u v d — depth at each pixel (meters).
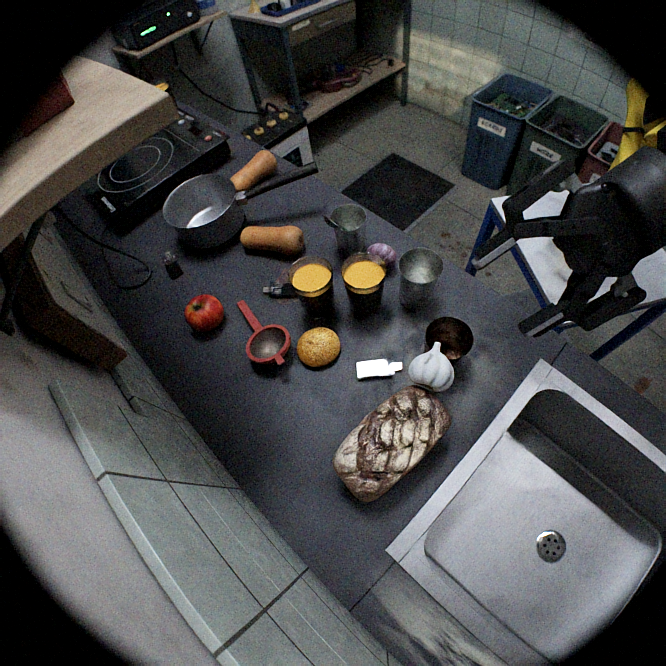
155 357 0.620
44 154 0.176
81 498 0.209
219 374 0.594
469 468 0.489
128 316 0.668
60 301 0.324
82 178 0.181
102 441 0.270
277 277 0.674
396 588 0.432
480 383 0.545
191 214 0.757
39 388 0.263
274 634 0.242
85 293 0.445
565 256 0.275
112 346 0.390
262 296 0.658
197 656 0.174
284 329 0.577
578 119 1.531
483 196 1.843
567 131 1.431
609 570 0.528
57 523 0.171
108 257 0.748
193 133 0.824
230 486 0.471
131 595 0.176
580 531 0.566
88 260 0.752
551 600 0.523
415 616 0.414
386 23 1.943
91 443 0.252
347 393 0.558
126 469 0.269
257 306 0.648
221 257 0.711
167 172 0.762
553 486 0.607
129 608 0.165
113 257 0.746
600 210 0.241
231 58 1.662
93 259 0.751
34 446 0.204
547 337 0.569
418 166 1.989
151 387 0.528
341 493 0.493
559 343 0.562
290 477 0.509
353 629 0.379
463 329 0.505
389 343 0.590
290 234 0.646
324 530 0.473
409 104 2.296
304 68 2.015
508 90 1.686
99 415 0.301
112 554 0.192
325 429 0.536
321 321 0.622
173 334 0.638
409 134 2.137
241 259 0.703
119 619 0.151
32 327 0.300
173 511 0.281
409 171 1.976
